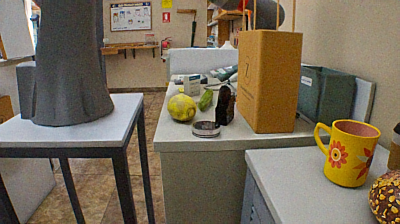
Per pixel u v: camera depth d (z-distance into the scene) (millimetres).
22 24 1270
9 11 1151
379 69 518
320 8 772
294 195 354
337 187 366
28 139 435
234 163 565
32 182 1368
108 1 4189
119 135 473
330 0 704
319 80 613
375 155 466
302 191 363
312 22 840
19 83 530
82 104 545
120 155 463
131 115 597
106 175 1864
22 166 1278
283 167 440
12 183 1167
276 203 338
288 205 332
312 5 825
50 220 1299
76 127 509
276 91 546
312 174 411
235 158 561
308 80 680
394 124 474
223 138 552
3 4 1100
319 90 615
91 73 559
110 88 4720
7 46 1122
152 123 3067
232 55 1453
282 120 570
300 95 740
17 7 1226
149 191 931
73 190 894
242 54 683
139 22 4360
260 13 807
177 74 1465
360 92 574
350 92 591
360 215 294
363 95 563
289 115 567
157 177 1875
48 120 505
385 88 501
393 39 464
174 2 4307
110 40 4429
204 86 1069
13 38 1178
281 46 513
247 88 641
